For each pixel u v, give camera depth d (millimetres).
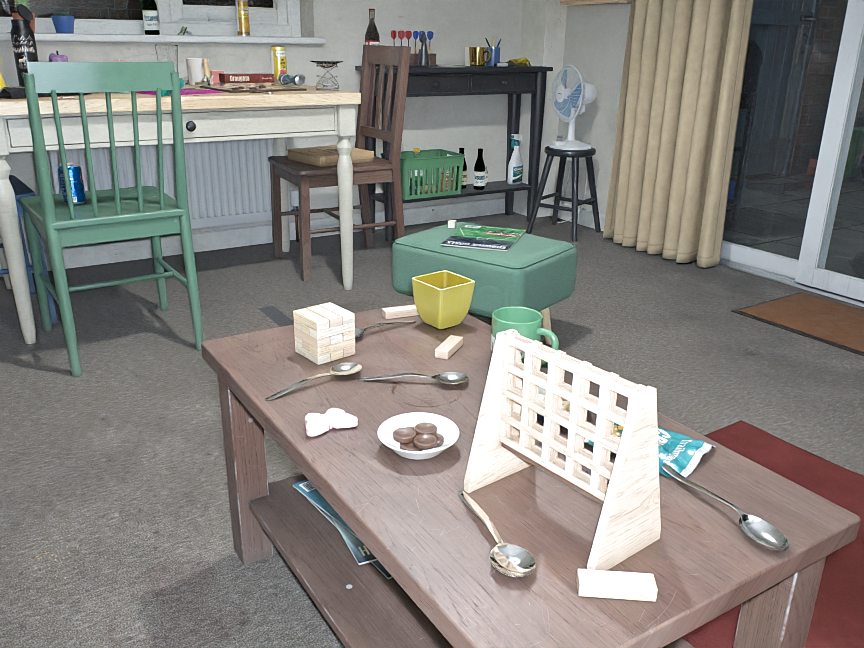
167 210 2288
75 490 1690
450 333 1410
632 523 790
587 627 709
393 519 863
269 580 1421
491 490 922
